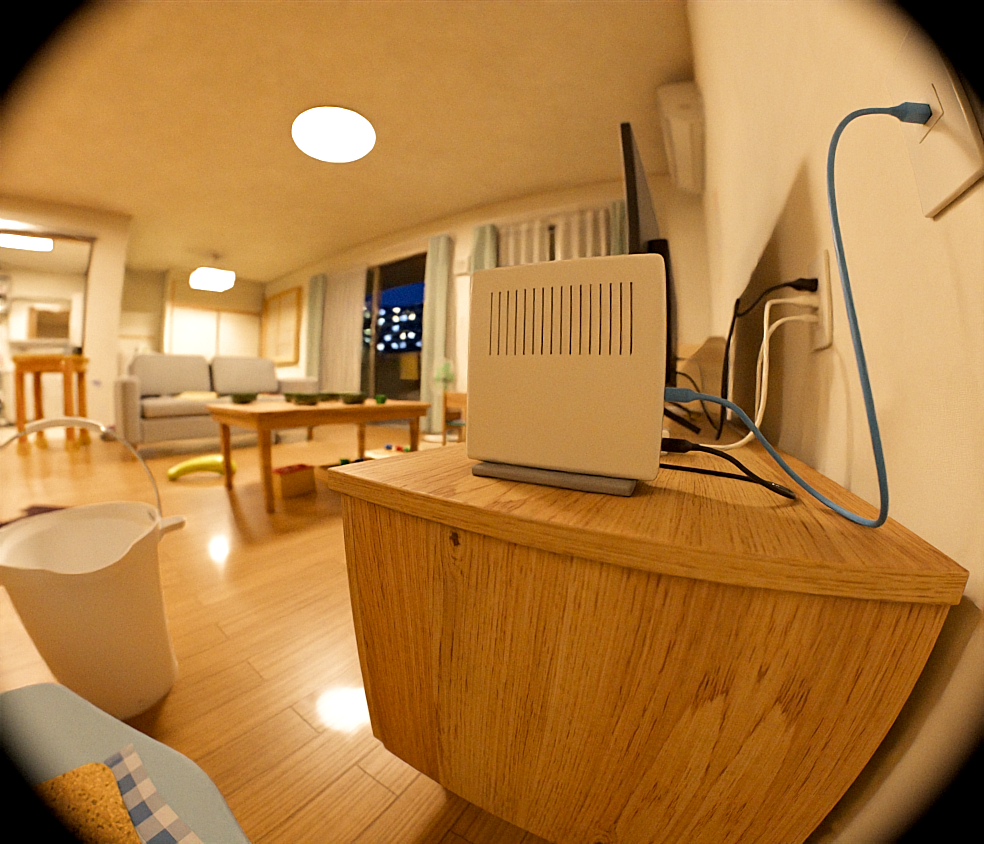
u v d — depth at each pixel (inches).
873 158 6.61
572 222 111.14
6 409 96.08
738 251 37.45
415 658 9.89
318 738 14.34
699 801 5.52
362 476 10.05
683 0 34.92
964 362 4.36
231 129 69.12
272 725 14.47
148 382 81.22
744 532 6.02
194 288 178.70
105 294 97.13
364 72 58.57
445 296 134.46
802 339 16.52
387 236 157.08
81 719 5.78
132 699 11.91
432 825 10.34
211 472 66.19
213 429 85.79
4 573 7.76
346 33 46.70
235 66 48.48
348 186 110.61
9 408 97.47
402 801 11.43
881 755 4.05
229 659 18.74
